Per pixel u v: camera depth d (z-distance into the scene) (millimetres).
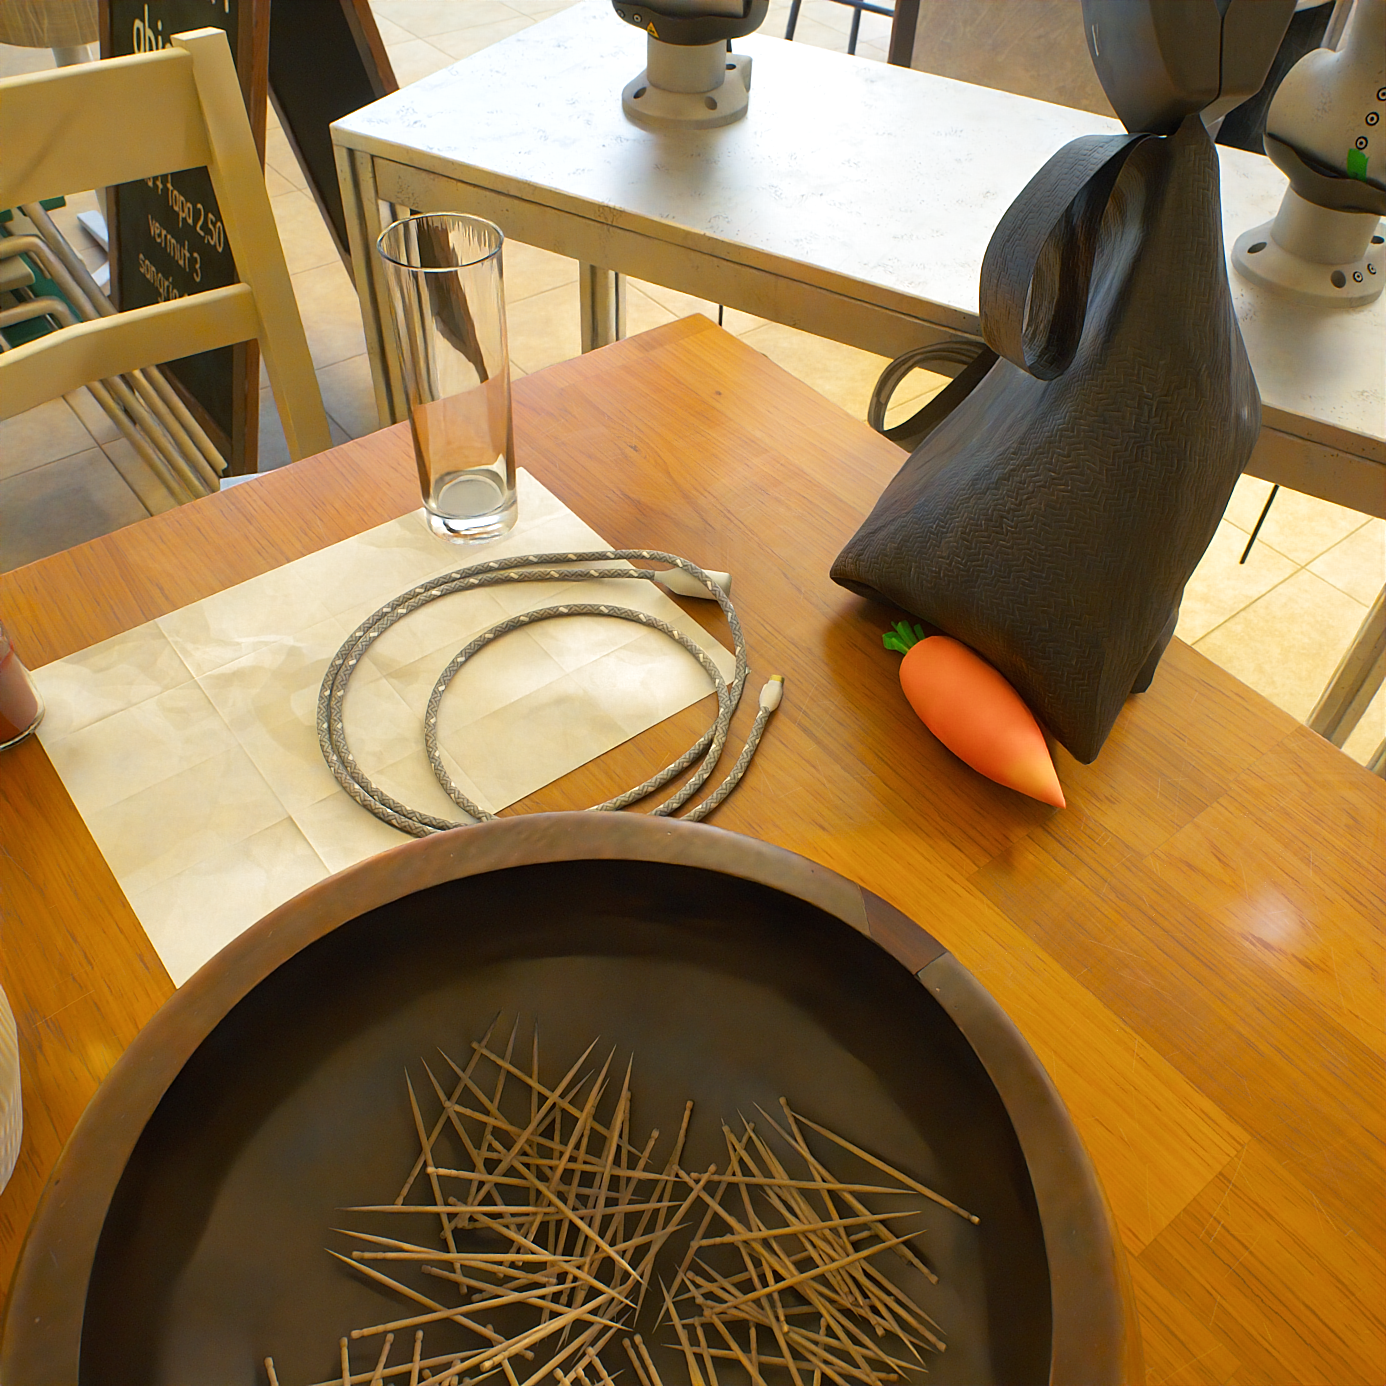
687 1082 430
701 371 805
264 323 1019
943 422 671
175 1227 364
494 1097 415
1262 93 2230
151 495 1872
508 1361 378
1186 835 555
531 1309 389
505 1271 381
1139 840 552
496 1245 401
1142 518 519
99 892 512
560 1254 388
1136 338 503
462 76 1059
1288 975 506
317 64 1597
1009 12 2100
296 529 680
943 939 513
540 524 689
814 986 423
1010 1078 329
